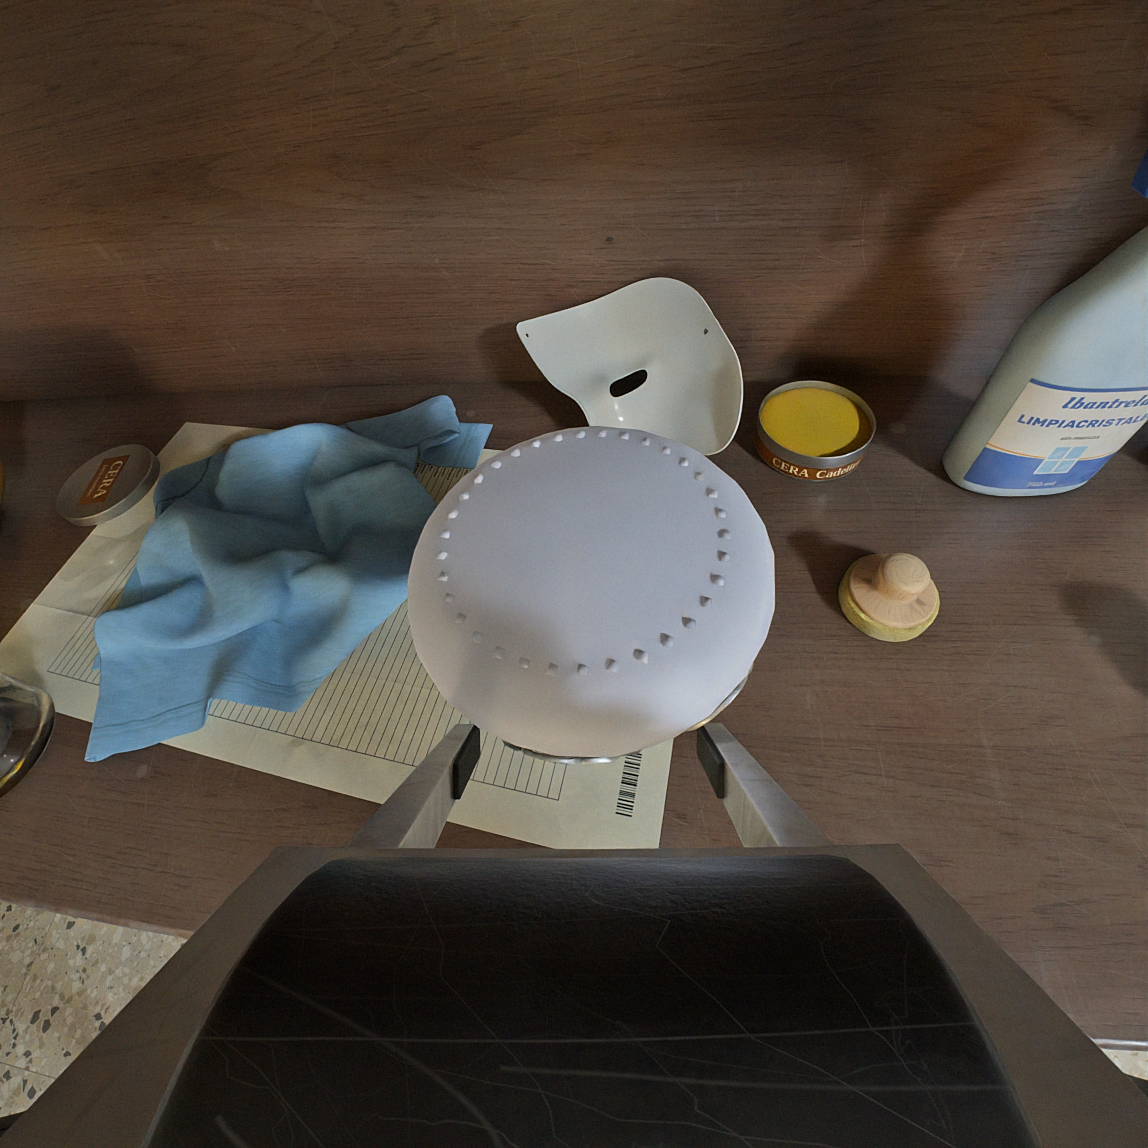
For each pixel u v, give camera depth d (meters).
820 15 0.291
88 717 0.364
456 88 0.335
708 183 0.369
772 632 0.354
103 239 0.435
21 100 0.351
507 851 0.080
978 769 0.296
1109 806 0.278
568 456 0.207
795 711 0.324
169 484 0.455
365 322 0.485
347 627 0.363
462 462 0.467
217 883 0.298
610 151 0.358
